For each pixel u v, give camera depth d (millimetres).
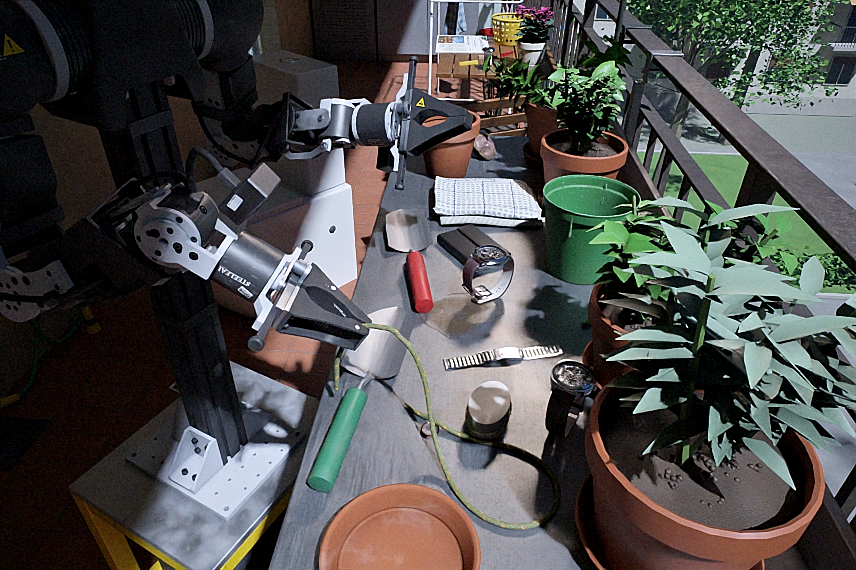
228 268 520
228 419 982
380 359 698
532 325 760
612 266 556
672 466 434
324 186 2077
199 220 514
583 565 493
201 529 919
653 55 1082
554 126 1098
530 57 2080
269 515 966
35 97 561
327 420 623
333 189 2101
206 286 852
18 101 547
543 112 1091
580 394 565
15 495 1513
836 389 355
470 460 582
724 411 354
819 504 390
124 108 636
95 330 2050
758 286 310
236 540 905
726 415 351
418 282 792
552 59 2259
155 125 702
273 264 532
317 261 2159
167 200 511
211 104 858
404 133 774
